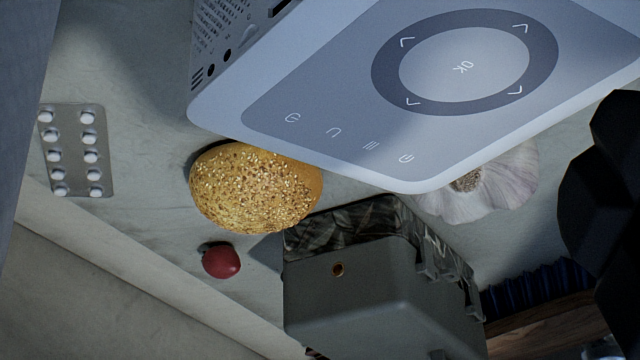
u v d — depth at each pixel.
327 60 0.284
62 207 0.503
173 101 0.414
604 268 0.074
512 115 0.316
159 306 0.627
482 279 0.615
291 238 0.513
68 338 0.528
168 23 0.365
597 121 0.076
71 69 0.390
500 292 0.636
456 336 0.502
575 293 0.565
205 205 0.441
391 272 0.465
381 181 0.356
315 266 0.492
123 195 0.491
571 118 0.440
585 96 0.307
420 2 0.261
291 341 0.715
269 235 0.542
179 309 0.645
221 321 0.670
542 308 0.578
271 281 0.604
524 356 0.624
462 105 0.309
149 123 0.430
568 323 0.570
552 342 0.599
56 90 0.403
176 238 0.541
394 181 0.355
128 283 0.601
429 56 0.284
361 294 0.466
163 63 0.389
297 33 0.274
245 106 0.305
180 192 0.491
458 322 0.514
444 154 0.338
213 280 0.599
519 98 0.306
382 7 0.262
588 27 0.274
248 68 0.290
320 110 0.308
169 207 0.506
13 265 0.505
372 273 0.470
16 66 0.276
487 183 0.396
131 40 0.374
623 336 0.068
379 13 0.264
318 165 0.346
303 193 0.441
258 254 0.566
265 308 0.647
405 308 0.454
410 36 0.274
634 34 0.278
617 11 0.268
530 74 0.294
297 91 0.298
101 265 0.573
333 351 0.504
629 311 0.068
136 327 0.594
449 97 0.304
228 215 0.438
